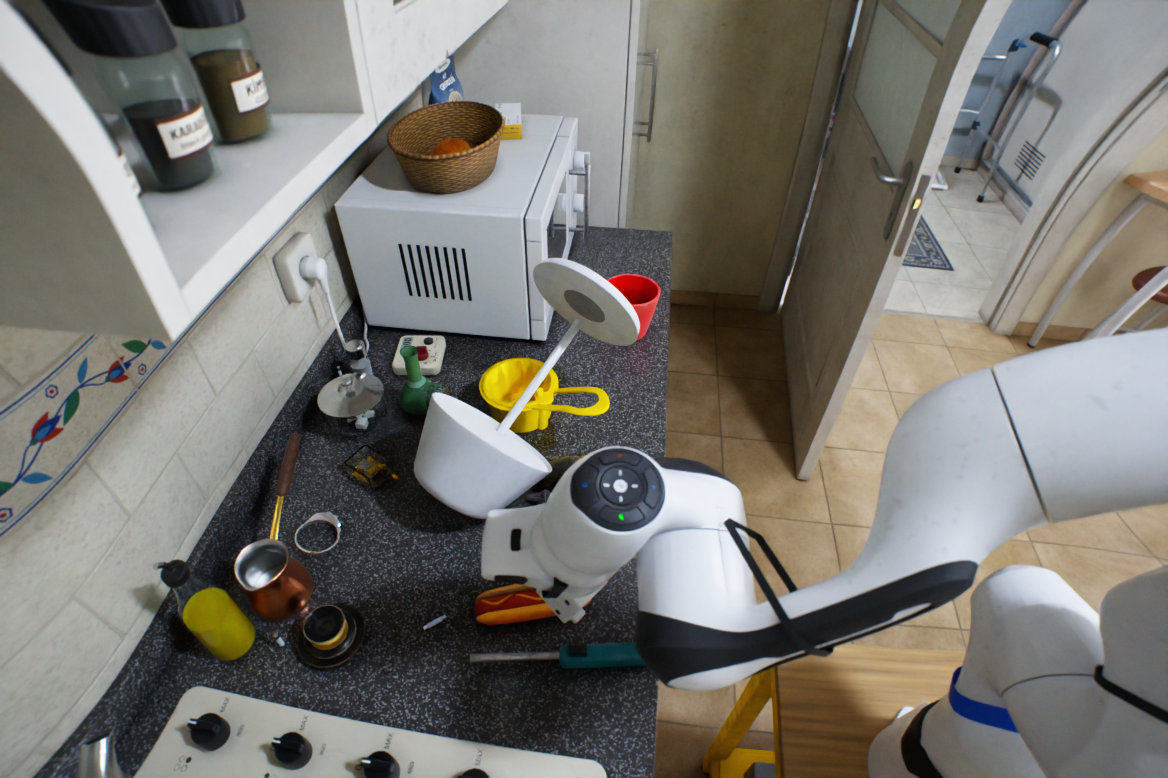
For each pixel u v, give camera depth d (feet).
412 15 1.723
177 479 2.452
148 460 2.274
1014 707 1.815
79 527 1.963
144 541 2.275
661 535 1.632
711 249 8.484
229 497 2.779
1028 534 6.192
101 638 2.090
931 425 1.264
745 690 3.583
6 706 1.854
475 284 3.561
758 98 7.031
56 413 1.843
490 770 2.099
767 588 1.433
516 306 3.630
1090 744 1.620
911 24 4.668
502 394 3.435
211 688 2.280
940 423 1.249
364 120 1.521
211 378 2.620
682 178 7.843
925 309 9.096
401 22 1.656
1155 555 6.036
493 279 3.518
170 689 2.288
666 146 7.587
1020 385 1.161
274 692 2.300
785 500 6.565
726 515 1.638
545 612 2.473
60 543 1.899
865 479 6.766
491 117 3.691
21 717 1.897
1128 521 6.313
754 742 4.822
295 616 2.536
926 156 4.169
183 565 2.070
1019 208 11.252
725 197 7.938
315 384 3.426
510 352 3.781
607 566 1.603
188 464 2.515
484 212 3.245
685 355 8.312
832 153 6.955
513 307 3.638
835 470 6.861
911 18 4.721
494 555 1.847
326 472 3.096
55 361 1.826
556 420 3.357
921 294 9.381
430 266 3.516
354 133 1.477
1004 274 8.369
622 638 2.475
